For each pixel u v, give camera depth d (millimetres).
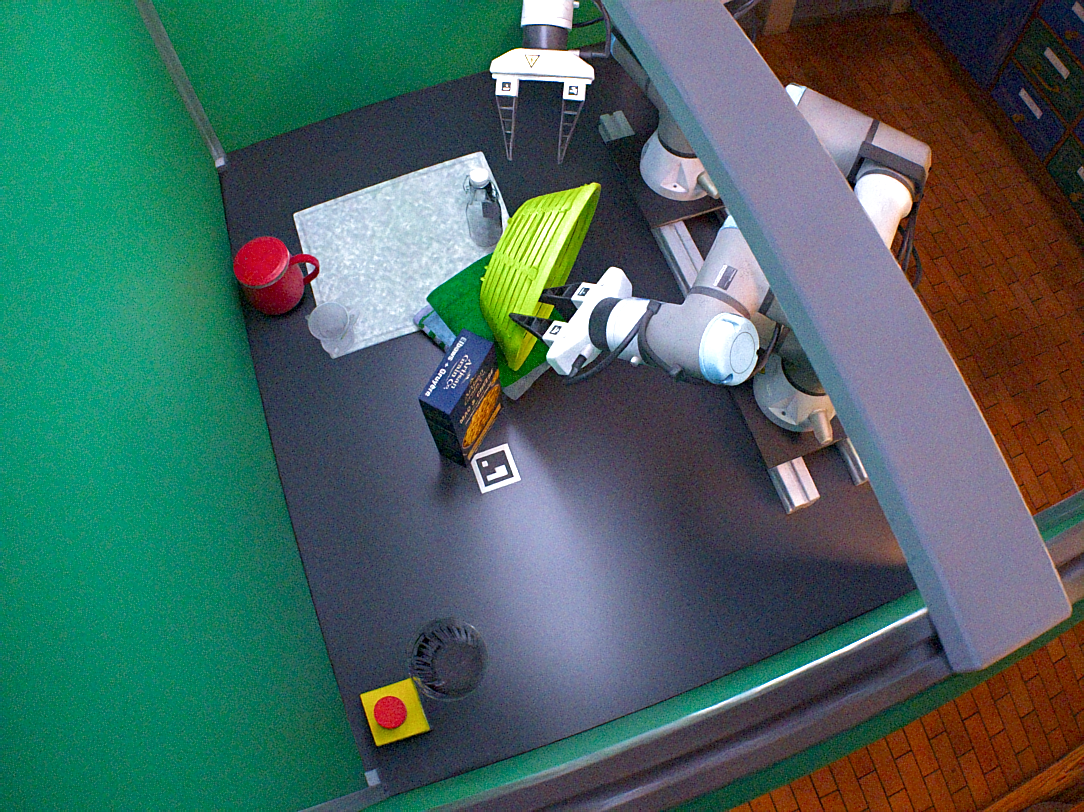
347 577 1059
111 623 461
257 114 1280
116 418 585
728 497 1099
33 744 321
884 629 216
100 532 492
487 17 1277
